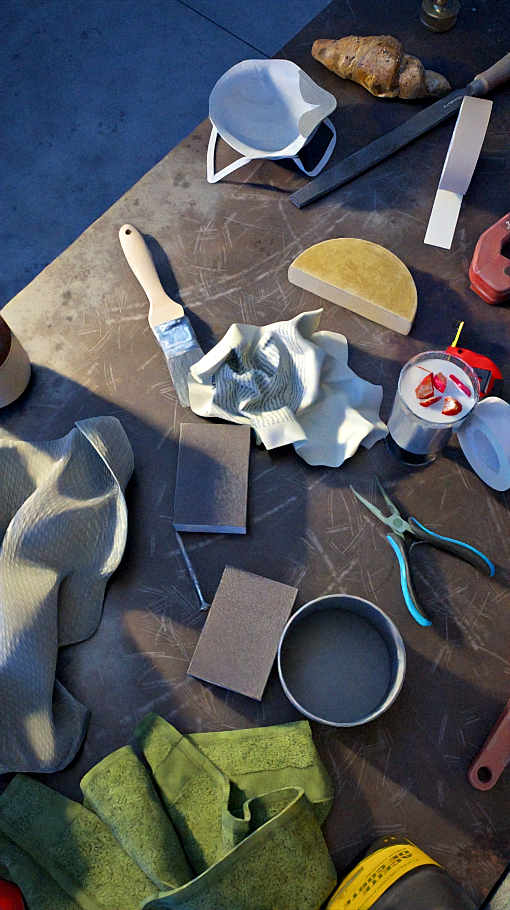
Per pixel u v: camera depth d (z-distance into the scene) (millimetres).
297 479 741
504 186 851
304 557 716
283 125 877
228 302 808
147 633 695
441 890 448
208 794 627
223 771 639
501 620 693
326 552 717
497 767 642
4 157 1970
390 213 842
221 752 650
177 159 872
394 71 860
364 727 665
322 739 662
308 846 587
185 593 707
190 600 704
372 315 788
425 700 671
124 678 682
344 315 801
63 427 764
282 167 865
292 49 923
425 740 660
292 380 764
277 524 727
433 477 739
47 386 780
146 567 715
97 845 620
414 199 847
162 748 639
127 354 790
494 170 858
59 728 650
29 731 647
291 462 747
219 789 626
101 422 692
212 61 2064
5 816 638
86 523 698
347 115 888
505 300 799
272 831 582
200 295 812
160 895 551
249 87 858
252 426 731
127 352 791
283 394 768
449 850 632
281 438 721
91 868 612
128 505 736
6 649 625
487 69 907
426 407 647
